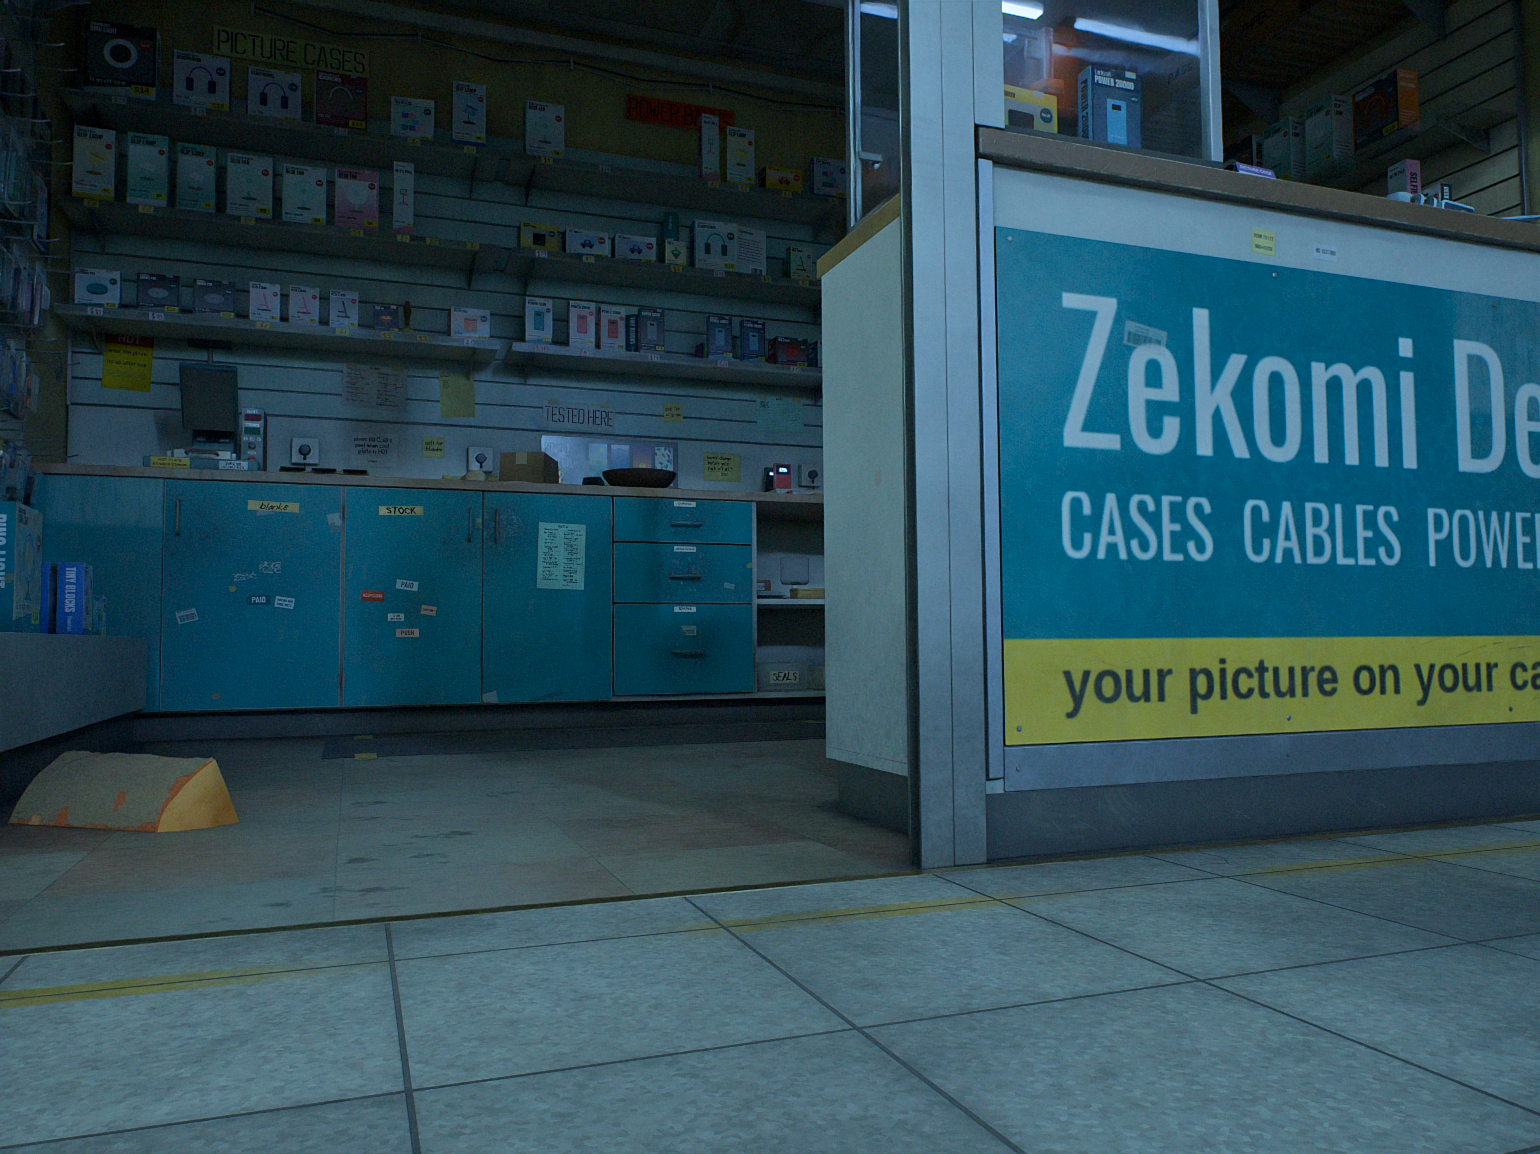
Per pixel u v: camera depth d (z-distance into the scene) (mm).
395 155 3858
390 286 3954
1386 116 3262
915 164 1376
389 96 4007
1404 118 3226
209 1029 793
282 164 3668
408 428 3956
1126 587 1472
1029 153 1438
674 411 4294
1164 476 1503
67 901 1195
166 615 3177
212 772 1679
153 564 3172
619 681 3620
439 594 3439
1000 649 1397
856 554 1744
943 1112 645
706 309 4362
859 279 1745
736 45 4374
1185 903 1149
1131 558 1477
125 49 3490
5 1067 724
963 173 1399
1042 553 1429
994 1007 828
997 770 1386
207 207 3577
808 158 4571
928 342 1369
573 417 4157
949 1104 656
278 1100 669
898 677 1605
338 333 3646
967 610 1369
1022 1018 804
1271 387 1576
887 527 1644
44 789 1734
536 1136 617
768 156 4510
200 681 3198
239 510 3257
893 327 1633
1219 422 1540
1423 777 1645
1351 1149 594
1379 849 1432
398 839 1559
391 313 3738
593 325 3964
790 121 4552
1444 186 3076
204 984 899
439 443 3989
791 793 2000
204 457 3275
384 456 3922
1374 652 1617
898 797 1601
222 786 1693
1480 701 1686
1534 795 1724
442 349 3866
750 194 4218
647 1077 700
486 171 3995
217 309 3552
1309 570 1582
